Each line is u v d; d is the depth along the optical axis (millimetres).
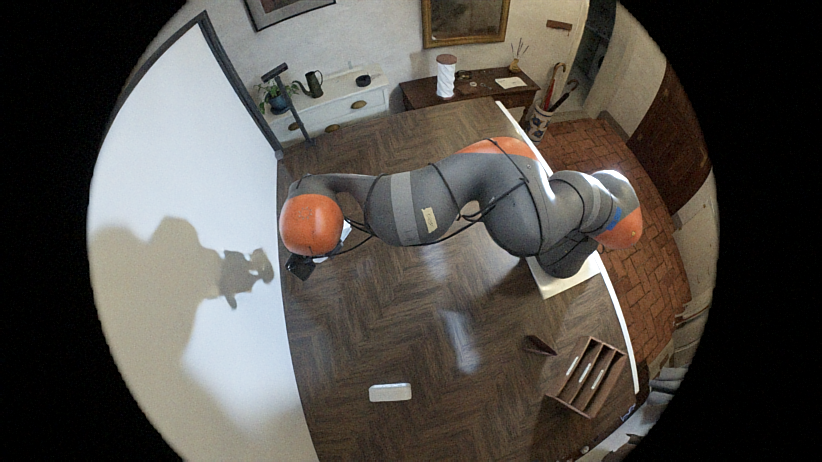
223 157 716
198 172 567
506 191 371
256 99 1305
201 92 586
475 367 761
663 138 1597
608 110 2308
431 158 1139
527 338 781
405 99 1635
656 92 1395
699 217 1184
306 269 590
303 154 1229
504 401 697
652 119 1657
